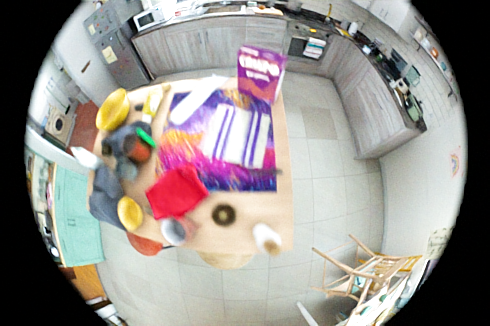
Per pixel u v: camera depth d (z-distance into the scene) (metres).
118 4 0.429
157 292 0.823
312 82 1.877
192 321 0.682
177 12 0.989
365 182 1.367
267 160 0.502
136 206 0.381
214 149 0.507
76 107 1.790
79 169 1.005
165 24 1.014
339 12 1.059
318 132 1.575
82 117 1.649
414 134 0.709
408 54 0.539
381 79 0.858
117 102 0.556
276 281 0.999
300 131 1.569
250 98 0.593
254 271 1.048
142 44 1.170
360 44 1.008
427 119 0.548
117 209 0.387
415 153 0.785
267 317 0.778
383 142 0.957
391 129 0.847
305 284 0.962
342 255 1.064
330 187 1.353
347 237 1.142
